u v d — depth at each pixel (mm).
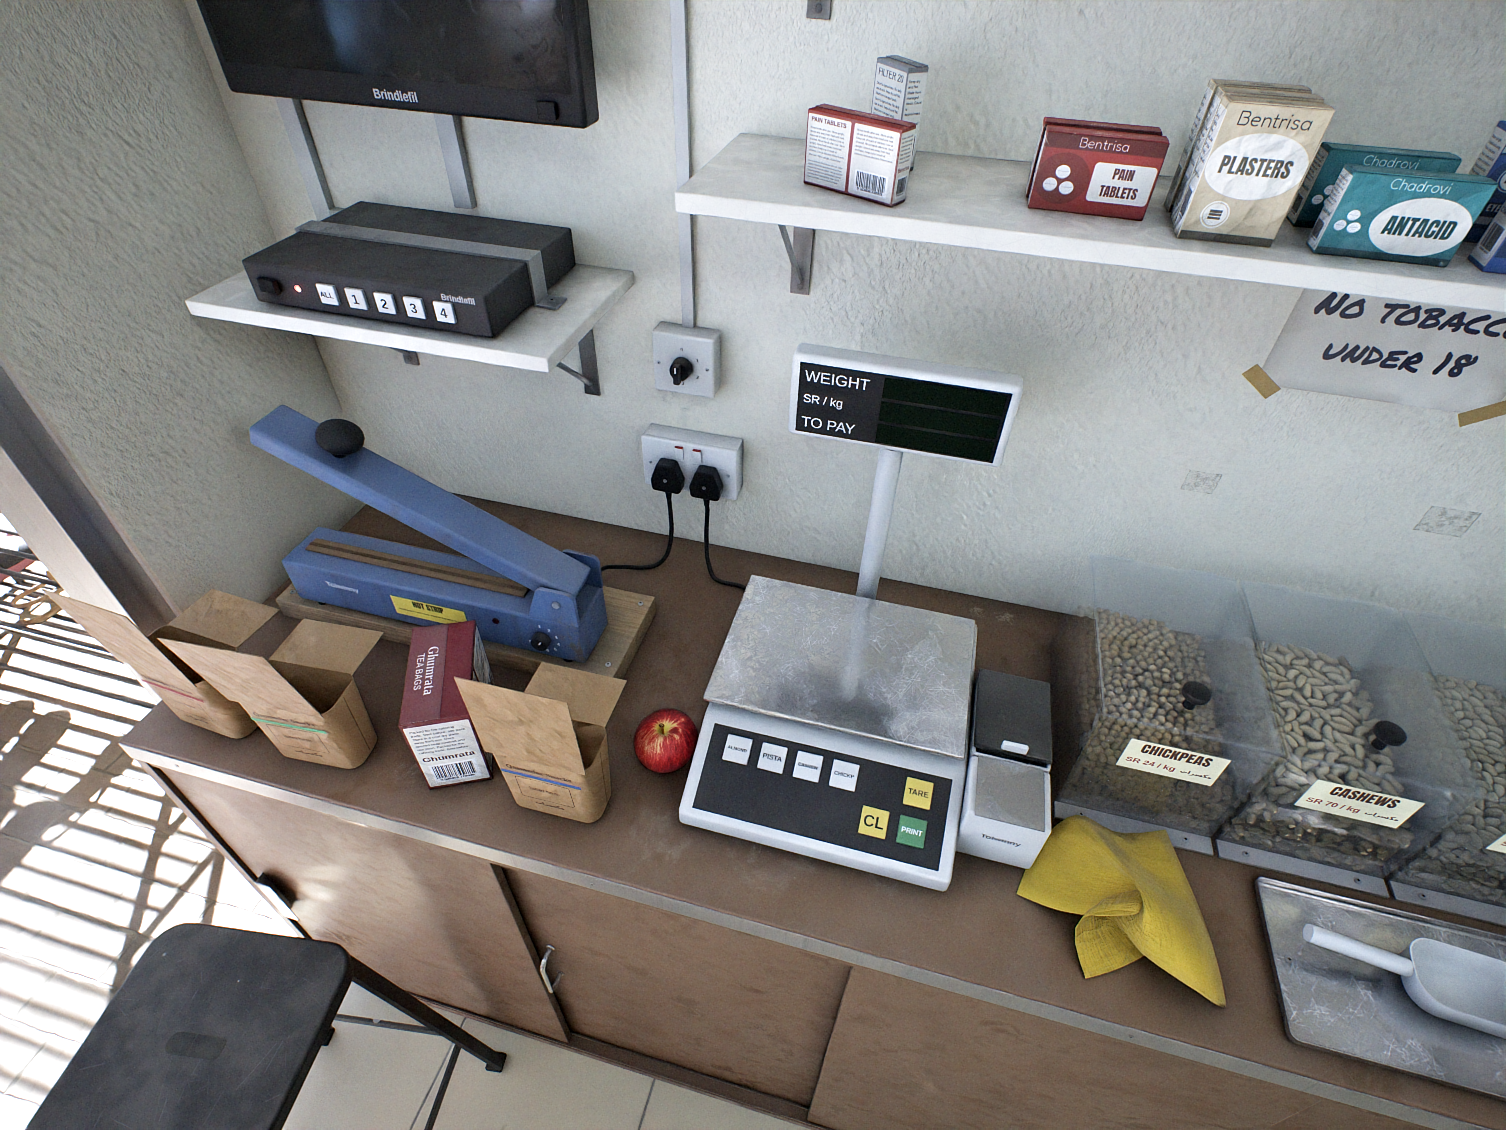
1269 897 857
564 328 870
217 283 1032
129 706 2063
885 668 950
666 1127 1415
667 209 932
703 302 1000
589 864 865
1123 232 652
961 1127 1129
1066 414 972
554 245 926
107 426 928
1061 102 761
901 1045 974
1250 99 581
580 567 984
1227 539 1029
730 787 883
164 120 923
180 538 1052
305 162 1000
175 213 958
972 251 874
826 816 862
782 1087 1303
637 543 1269
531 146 925
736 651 964
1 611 2205
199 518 1075
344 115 960
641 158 901
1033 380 954
